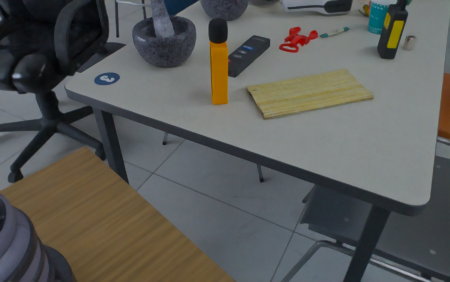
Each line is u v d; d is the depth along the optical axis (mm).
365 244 682
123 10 3165
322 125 684
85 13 1564
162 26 834
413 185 565
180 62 854
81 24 1599
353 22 1061
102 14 1576
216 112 720
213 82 702
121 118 1944
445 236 837
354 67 855
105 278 628
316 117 704
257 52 880
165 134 1725
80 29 1546
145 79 821
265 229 1386
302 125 685
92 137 1679
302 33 1005
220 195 1519
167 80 817
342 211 890
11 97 2113
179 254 663
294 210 1455
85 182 805
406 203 538
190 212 1452
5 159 1703
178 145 1769
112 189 788
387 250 808
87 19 1594
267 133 667
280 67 858
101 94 774
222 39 658
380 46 888
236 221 1416
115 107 743
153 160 1688
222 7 1021
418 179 575
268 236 1361
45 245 629
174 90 784
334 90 766
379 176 581
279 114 701
